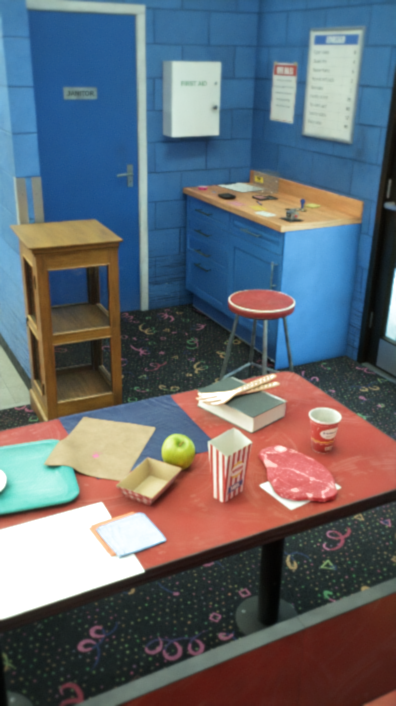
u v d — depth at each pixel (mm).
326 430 1934
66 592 1453
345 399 3898
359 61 3892
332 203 4302
